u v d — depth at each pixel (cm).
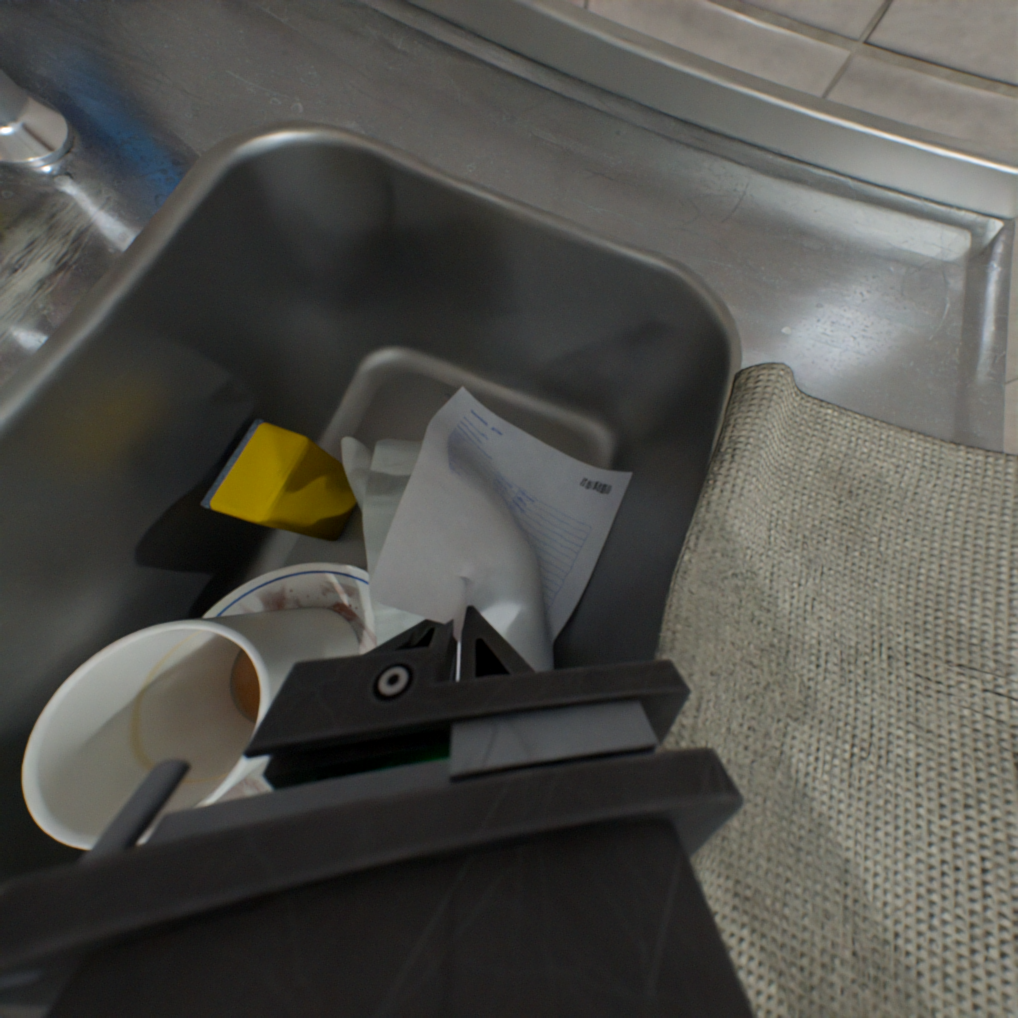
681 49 19.7
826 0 17.7
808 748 13.5
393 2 21.0
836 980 12.0
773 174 21.5
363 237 23.6
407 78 20.3
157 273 16.9
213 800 12.9
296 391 25.9
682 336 21.5
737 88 19.7
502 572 14.5
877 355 19.1
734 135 21.2
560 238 19.8
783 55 19.3
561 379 30.0
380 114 19.5
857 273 20.3
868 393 18.5
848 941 12.3
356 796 5.6
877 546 15.9
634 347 24.5
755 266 19.8
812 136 20.4
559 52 20.5
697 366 21.0
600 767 5.4
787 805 13.0
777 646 14.3
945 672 14.5
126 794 14.1
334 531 27.1
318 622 19.7
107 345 16.0
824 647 14.5
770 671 14.1
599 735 6.0
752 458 15.0
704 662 13.2
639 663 7.1
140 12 19.1
